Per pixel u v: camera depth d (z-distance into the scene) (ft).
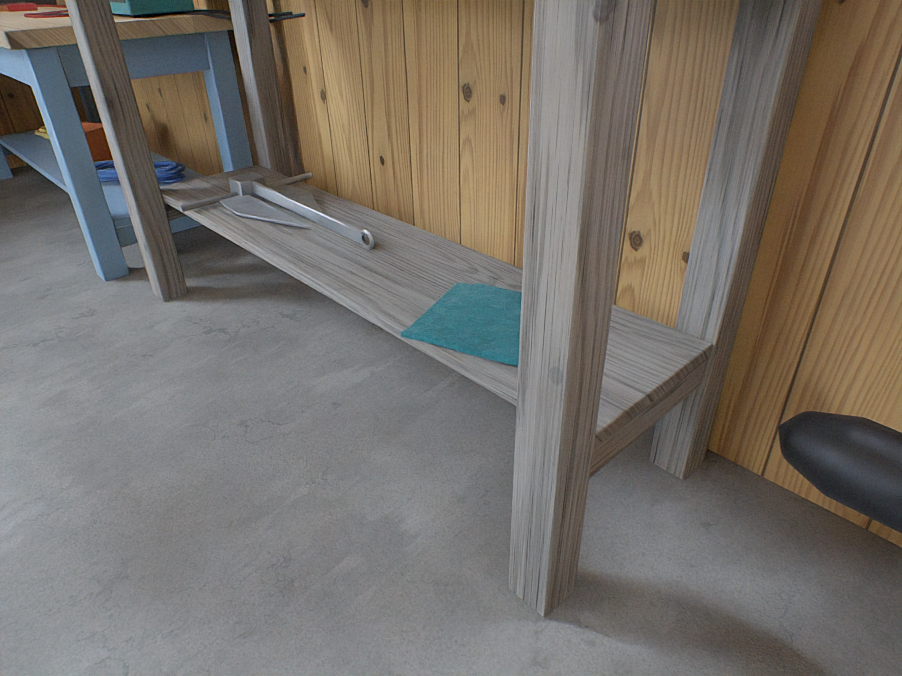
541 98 1.503
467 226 3.904
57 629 2.407
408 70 3.764
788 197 2.456
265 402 3.612
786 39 1.996
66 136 4.462
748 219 2.310
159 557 2.688
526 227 1.698
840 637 2.311
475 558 2.648
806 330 2.601
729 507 2.860
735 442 3.061
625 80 1.450
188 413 3.539
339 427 3.405
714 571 2.568
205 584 2.566
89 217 4.761
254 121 4.786
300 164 5.117
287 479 3.074
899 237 2.233
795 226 2.478
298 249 3.519
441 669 2.240
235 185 4.225
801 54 2.084
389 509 2.893
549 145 1.538
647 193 2.901
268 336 4.243
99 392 3.731
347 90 4.280
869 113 2.160
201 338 4.239
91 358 4.054
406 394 3.649
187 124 6.499
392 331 2.815
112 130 4.042
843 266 2.404
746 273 2.513
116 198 5.369
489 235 3.789
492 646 2.310
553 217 1.615
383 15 3.743
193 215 4.116
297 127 4.935
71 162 4.543
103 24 3.788
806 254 2.487
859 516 2.737
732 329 2.653
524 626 2.376
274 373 3.862
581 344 1.778
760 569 2.571
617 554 2.650
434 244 3.538
